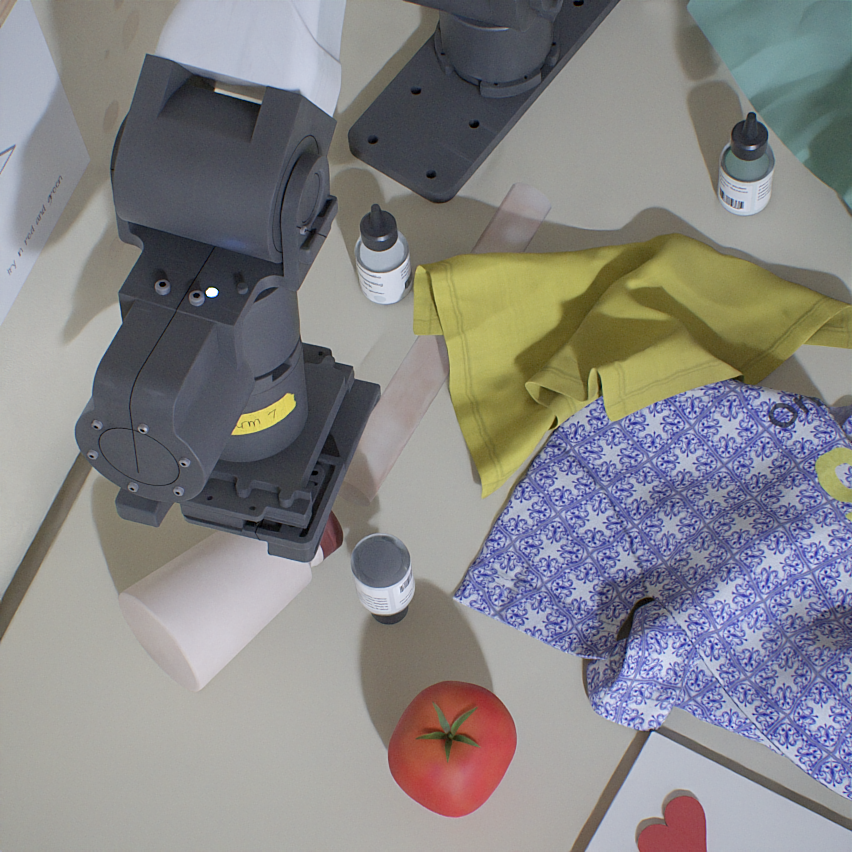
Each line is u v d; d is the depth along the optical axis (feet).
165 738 4.049
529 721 4.021
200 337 3.221
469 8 4.211
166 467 3.271
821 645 3.917
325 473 3.660
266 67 3.153
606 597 4.097
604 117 4.538
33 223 3.833
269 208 3.148
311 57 3.158
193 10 3.177
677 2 4.643
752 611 4.001
